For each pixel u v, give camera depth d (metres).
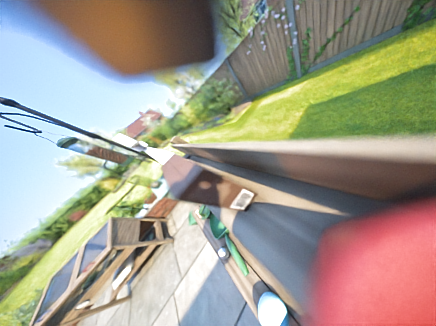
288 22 2.070
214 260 1.017
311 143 0.065
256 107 3.244
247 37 2.526
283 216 0.114
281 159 0.088
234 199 0.116
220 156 0.190
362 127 1.101
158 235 1.464
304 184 0.123
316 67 2.500
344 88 1.624
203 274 0.992
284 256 0.094
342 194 0.098
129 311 1.181
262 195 0.144
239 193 0.119
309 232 0.095
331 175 0.077
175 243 1.443
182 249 1.313
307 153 0.064
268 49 2.567
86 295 1.009
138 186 5.702
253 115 2.938
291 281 0.083
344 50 2.094
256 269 0.301
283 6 1.925
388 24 1.675
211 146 0.162
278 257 0.096
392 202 0.076
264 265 0.097
